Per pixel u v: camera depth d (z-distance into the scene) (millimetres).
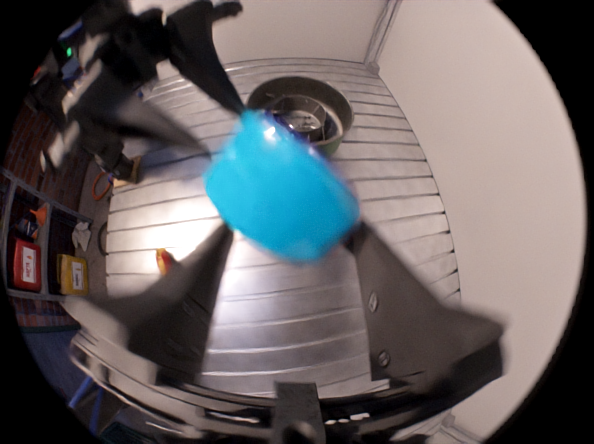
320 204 63
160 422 236
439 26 239
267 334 352
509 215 240
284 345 357
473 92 258
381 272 72
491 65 167
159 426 231
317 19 441
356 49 570
